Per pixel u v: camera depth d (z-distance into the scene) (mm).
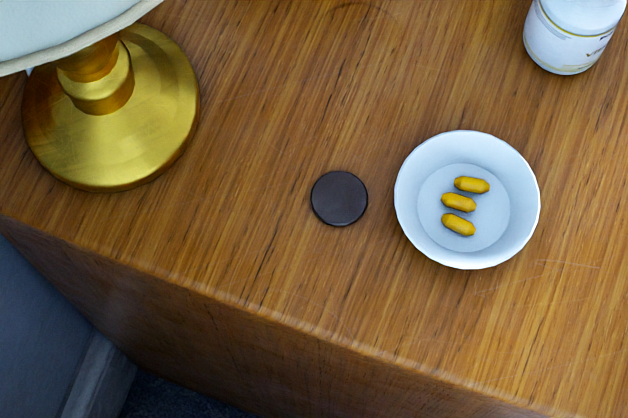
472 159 591
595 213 596
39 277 844
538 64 625
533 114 615
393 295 559
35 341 879
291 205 571
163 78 563
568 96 624
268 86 597
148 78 556
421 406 718
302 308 548
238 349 756
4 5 282
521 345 558
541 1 580
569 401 550
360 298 556
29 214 544
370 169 586
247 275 551
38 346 891
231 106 589
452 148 585
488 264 552
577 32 575
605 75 634
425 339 552
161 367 1089
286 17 617
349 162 586
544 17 582
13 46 291
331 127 593
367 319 552
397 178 565
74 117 538
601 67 635
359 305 554
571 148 610
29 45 293
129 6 305
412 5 633
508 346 557
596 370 559
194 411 1211
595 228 592
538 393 549
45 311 884
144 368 1174
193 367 975
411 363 546
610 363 562
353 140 592
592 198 600
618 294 578
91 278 696
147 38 578
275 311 546
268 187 573
